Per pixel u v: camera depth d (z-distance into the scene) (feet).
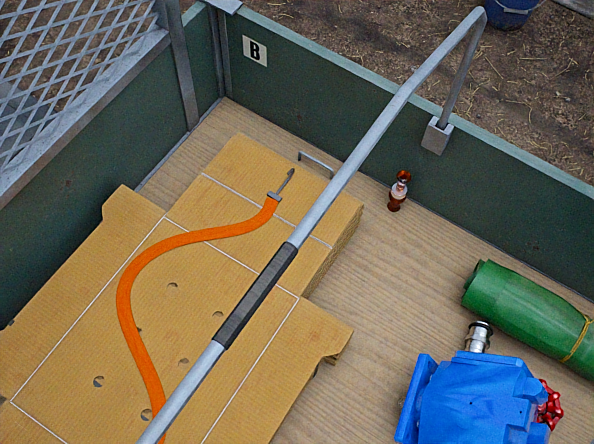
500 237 4.471
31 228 3.826
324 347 3.832
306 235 2.038
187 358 3.769
